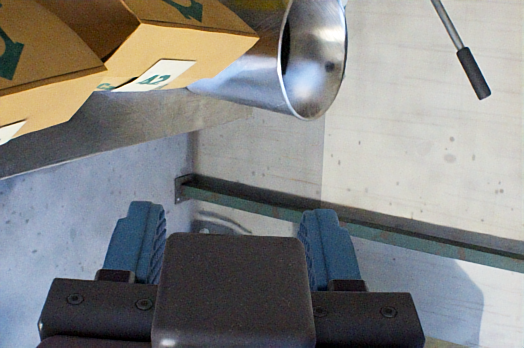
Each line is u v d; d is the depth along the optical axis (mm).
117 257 184
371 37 1824
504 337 1767
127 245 189
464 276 1807
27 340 1733
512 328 1748
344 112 1920
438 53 1724
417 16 1735
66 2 547
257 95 777
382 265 1949
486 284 1772
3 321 1650
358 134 1910
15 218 1647
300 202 2067
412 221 1867
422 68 1759
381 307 162
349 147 1934
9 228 1634
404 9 1751
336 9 833
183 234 147
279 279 135
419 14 1730
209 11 589
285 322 123
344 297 165
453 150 1757
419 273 1885
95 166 1876
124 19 528
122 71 539
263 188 2135
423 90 1771
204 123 907
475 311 1806
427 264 1866
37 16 466
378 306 162
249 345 120
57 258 1798
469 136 1723
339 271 185
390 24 1784
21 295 1697
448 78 1723
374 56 1831
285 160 2067
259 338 120
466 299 1815
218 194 2139
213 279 133
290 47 896
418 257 1878
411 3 1736
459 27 1675
